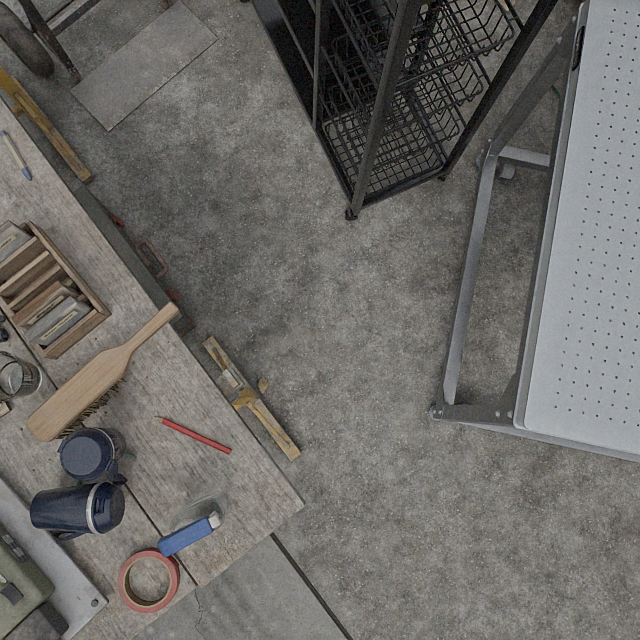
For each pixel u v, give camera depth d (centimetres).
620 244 104.7
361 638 167.9
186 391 100.5
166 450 99.0
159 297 161.5
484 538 172.6
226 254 184.3
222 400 100.4
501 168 185.8
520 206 188.3
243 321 181.1
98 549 96.4
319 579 170.1
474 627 168.8
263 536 97.2
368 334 181.2
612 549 172.7
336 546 171.6
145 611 92.9
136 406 100.0
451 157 171.5
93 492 88.8
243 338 180.4
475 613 169.4
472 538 172.6
